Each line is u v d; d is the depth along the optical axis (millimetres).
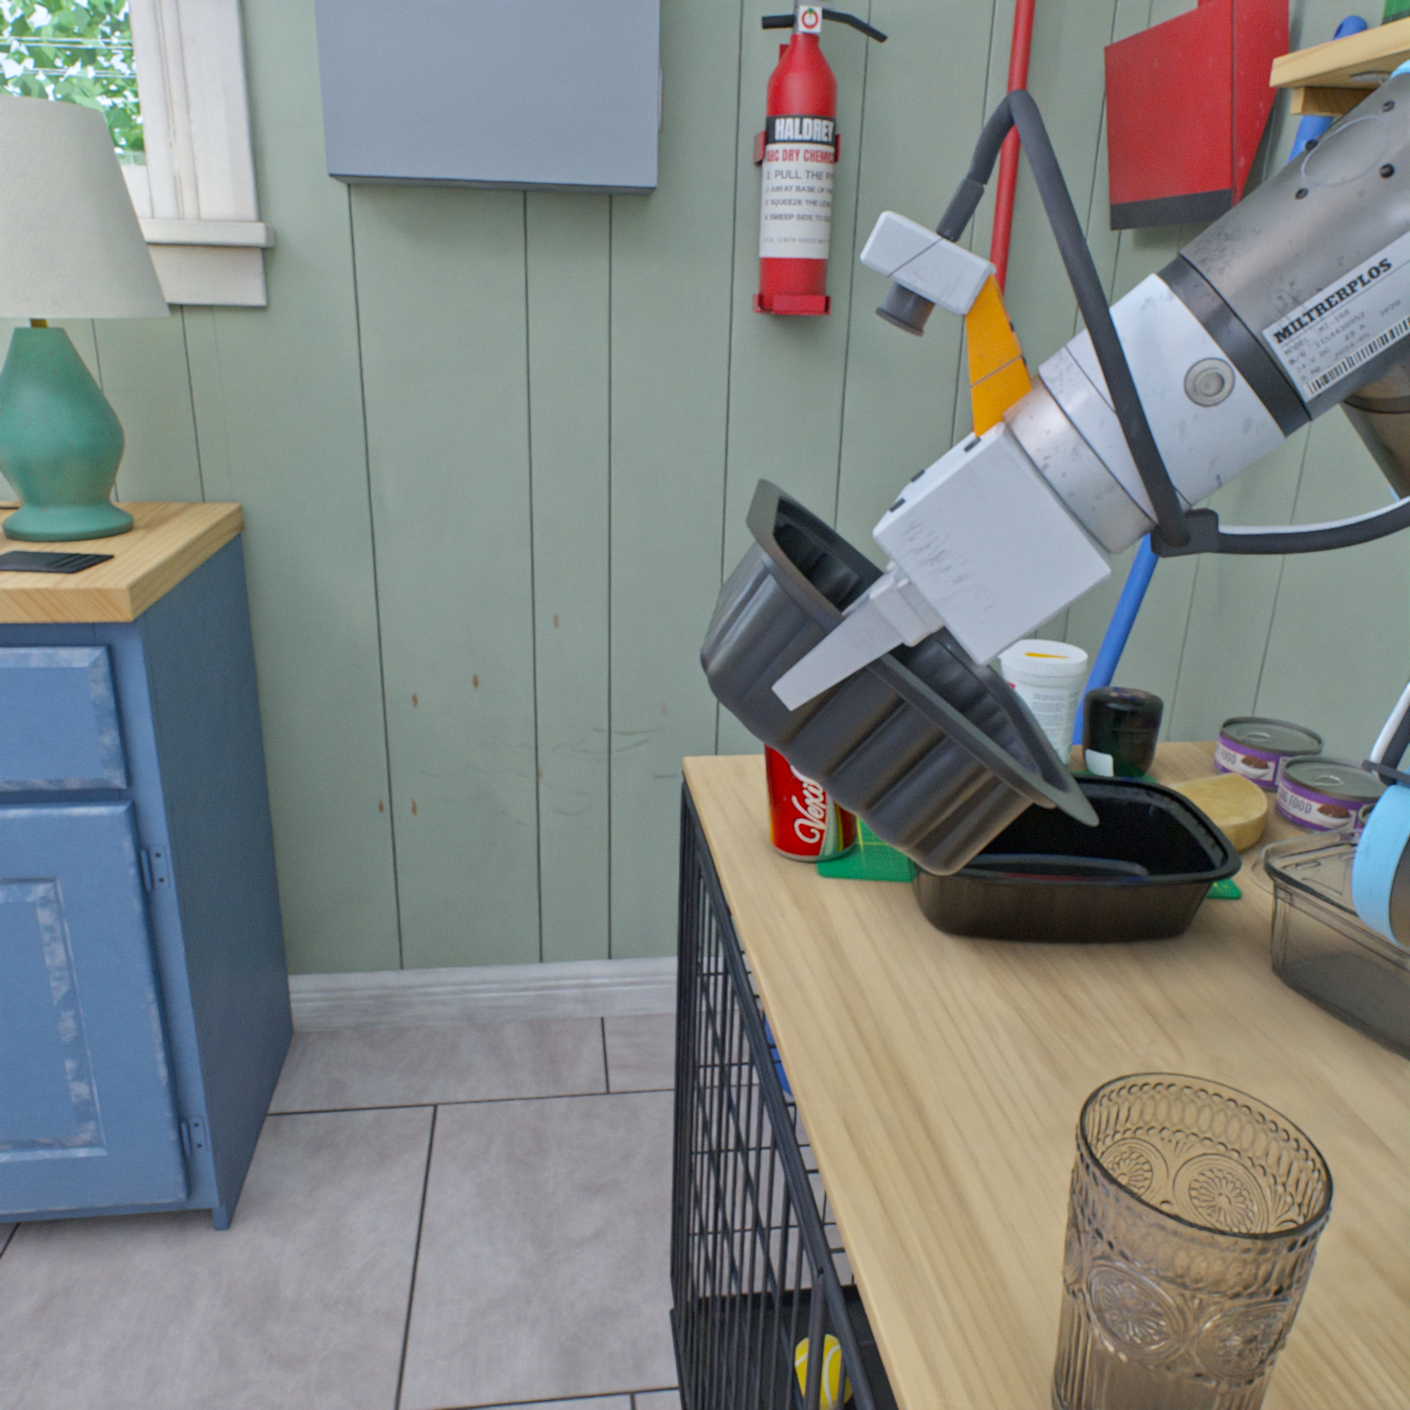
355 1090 1593
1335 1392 450
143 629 1102
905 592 354
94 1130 1249
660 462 1515
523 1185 1434
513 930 1716
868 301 1481
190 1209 1315
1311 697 1135
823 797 832
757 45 1367
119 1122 1243
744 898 803
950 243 342
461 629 1555
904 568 351
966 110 1420
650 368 1474
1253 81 1133
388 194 1369
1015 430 348
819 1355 544
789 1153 598
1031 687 966
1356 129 305
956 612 351
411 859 1657
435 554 1517
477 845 1663
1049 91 1425
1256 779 1005
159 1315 1241
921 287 344
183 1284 1280
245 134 1315
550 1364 1198
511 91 1255
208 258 1355
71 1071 1218
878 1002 689
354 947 1692
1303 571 1143
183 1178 1281
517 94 1257
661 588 1572
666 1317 1257
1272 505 1190
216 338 1397
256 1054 1492
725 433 1513
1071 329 1526
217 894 1331
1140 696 999
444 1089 1601
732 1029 798
